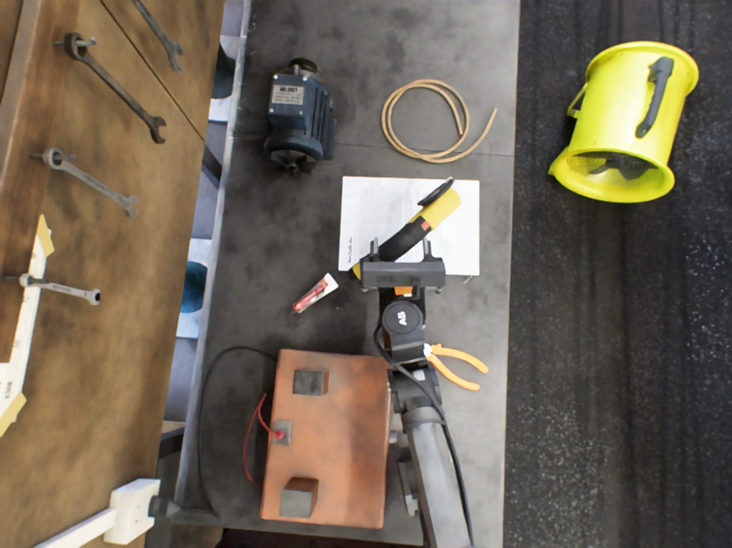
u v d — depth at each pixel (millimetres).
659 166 1587
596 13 2124
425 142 1126
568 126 2037
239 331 1056
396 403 717
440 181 1108
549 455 1812
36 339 566
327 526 986
